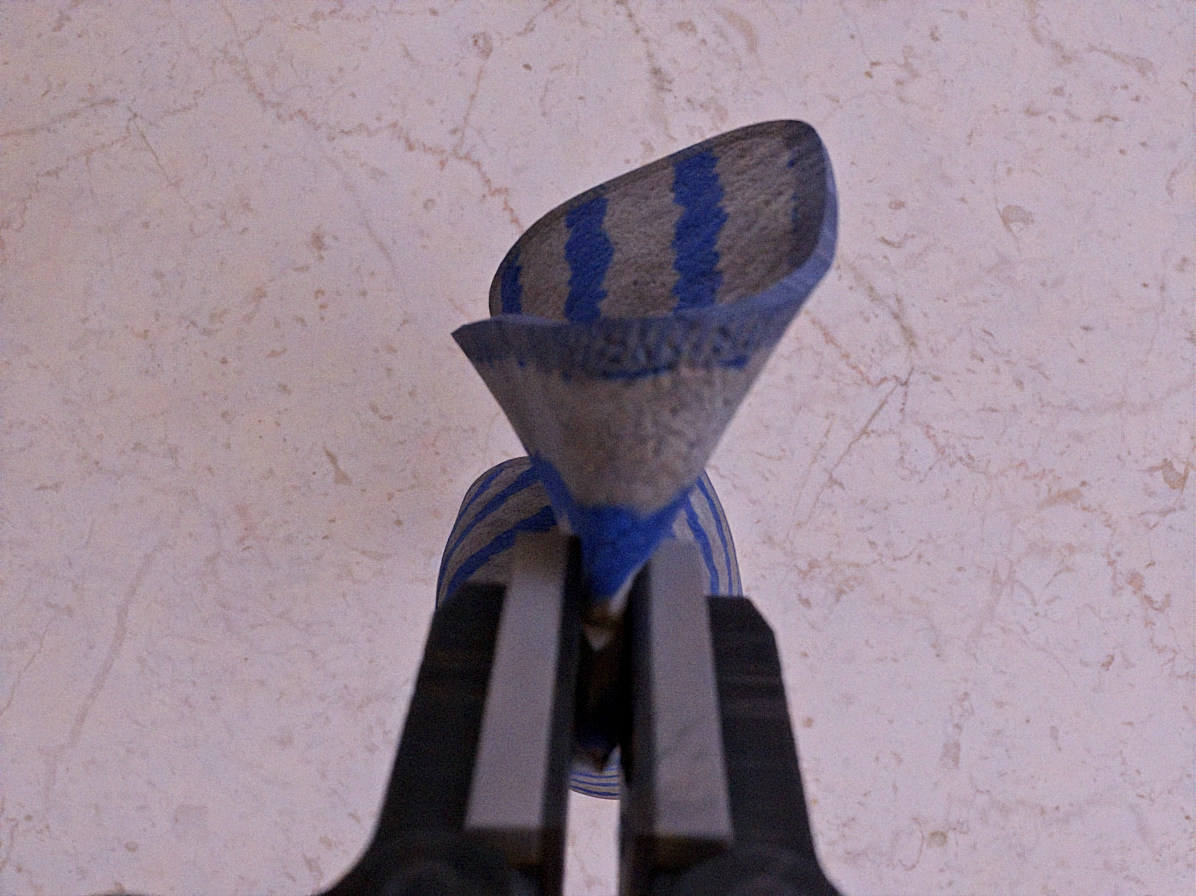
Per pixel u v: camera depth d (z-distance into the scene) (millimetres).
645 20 361
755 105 362
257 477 363
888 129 363
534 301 152
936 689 367
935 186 364
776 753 76
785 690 82
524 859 66
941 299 365
